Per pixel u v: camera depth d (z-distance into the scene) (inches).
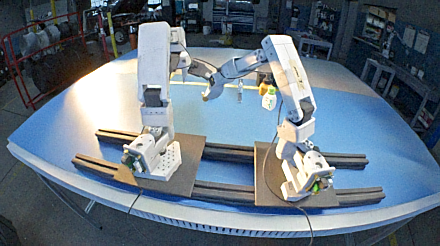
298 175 10.74
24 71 144.69
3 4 113.07
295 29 134.49
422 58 61.18
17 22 161.84
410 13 62.34
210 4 296.32
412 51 70.06
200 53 43.75
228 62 13.86
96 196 11.89
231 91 26.00
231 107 22.30
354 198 10.04
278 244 35.71
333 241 33.93
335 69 39.20
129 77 30.82
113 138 15.56
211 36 263.53
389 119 20.84
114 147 15.87
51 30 86.74
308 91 10.19
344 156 13.70
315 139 17.37
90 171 12.65
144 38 10.41
